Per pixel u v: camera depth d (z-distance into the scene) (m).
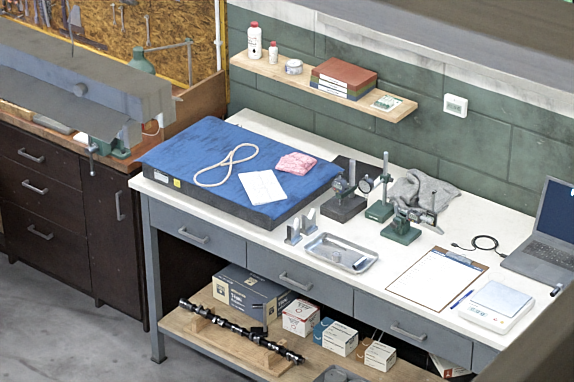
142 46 6.225
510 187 5.314
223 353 5.685
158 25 6.101
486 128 5.260
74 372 5.931
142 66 5.639
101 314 6.262
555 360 1.074
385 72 5.448
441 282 4.931
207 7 5.866
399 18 1.852
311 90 5.491
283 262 5.198
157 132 5.841
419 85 5.371
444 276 4.961
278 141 5.752
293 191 5.256
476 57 1.802
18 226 6.373
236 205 5.235
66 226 6.140
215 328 5.792
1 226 6.667
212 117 5.722
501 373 1.036
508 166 5.277
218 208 5.307
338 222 5.254
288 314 5.761
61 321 6.222
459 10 1.837
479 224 5.240
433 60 5.277
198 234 5.434
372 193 5.422
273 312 5.842
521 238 5.163
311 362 5.635
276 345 5.572
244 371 5.640
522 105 5.113
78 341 6.104
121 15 6.211
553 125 5.067
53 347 6.071
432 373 5.575
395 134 5.554
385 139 5.601
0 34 2.354
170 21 6.043
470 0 1.863
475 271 4.985
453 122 5.346
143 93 2.182
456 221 5.258
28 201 6.236
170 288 6.181
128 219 5.842
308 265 5.072
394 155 5.608
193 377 5.899
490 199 5.400
